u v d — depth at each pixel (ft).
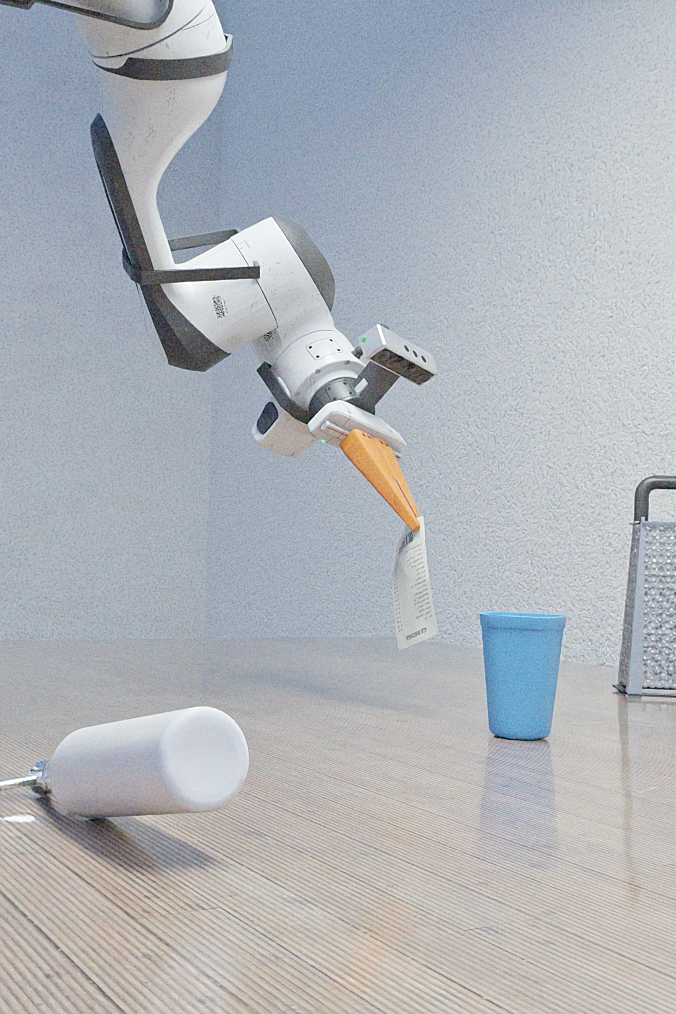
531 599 6.258
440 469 7.002
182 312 3.655
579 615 5.943
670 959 1.463
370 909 1.622
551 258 6.246
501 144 6.650
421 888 1.731
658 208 5.613
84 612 9.181
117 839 1.958
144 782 1.806
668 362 5.515
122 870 1.774
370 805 2.283
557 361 6.168
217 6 9.814
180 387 9.611
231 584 9.299
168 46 3.147
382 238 7.656
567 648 6.007
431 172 7.220
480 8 6.875
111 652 5.295
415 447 7.233
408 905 1.646
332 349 3.819
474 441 6.736
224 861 1.843
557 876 1.823
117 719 3.288
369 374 3.752
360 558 7.709
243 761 1.839
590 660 5.863
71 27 9.174
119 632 9.326
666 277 5.550
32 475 8.982
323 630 8.068
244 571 9.118
